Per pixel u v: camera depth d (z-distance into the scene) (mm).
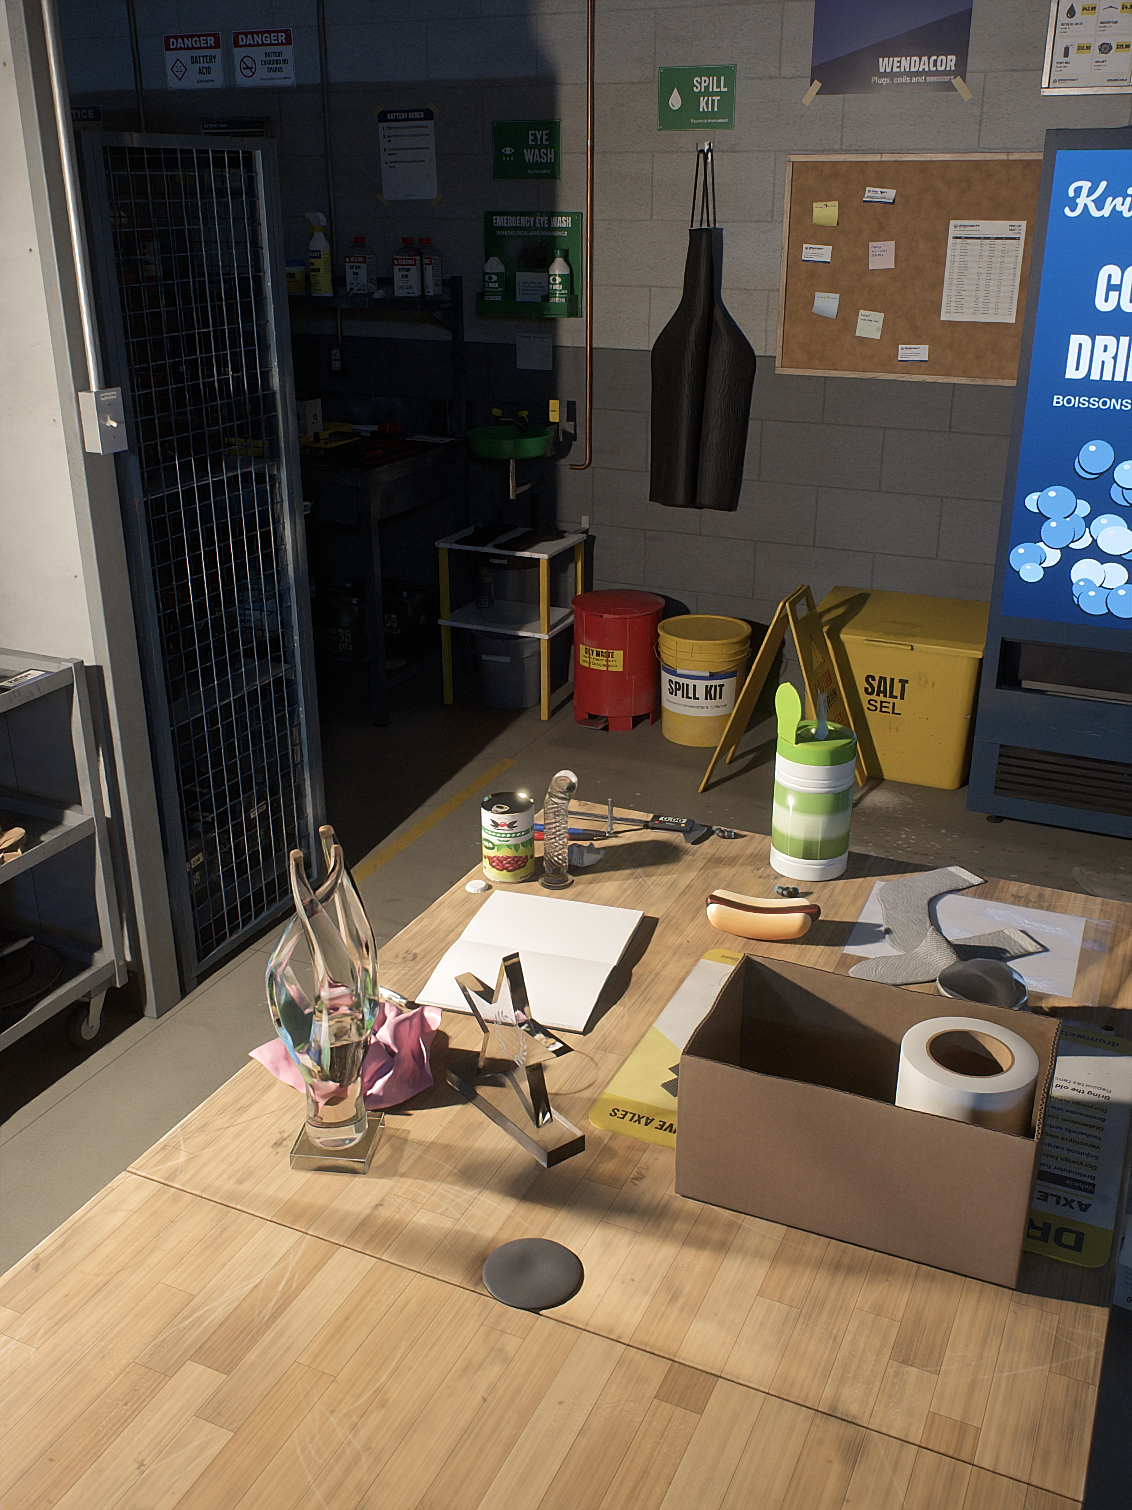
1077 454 3465
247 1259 1282
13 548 2788
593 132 4450
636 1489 1056
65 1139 2712
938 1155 1224
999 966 1610
